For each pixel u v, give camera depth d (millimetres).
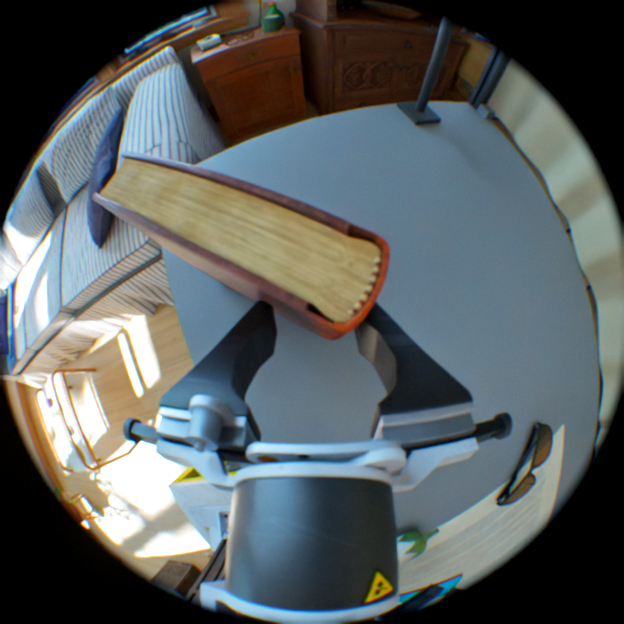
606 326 236
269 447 70
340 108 1046
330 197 315
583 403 248
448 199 310
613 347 205
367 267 82
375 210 310
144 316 1061
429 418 86
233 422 89
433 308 291
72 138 475
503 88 249
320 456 70
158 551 841
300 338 292
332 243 84
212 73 653
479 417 268
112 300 818
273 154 329
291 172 323
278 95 937
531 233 299
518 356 276
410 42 585
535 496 228
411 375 104
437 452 80
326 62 714
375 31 531
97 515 868
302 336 292
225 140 1184
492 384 273
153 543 855
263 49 615
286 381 286
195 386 102
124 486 930
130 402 1005
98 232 618
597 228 206
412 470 76
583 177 187
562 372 265
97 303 787
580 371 260
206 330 298
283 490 56
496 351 279
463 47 542
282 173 323
